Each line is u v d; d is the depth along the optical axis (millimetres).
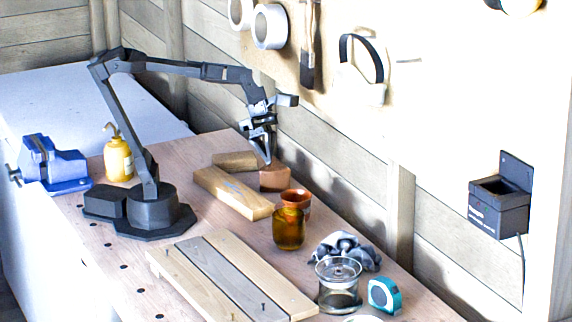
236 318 2142
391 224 2413
